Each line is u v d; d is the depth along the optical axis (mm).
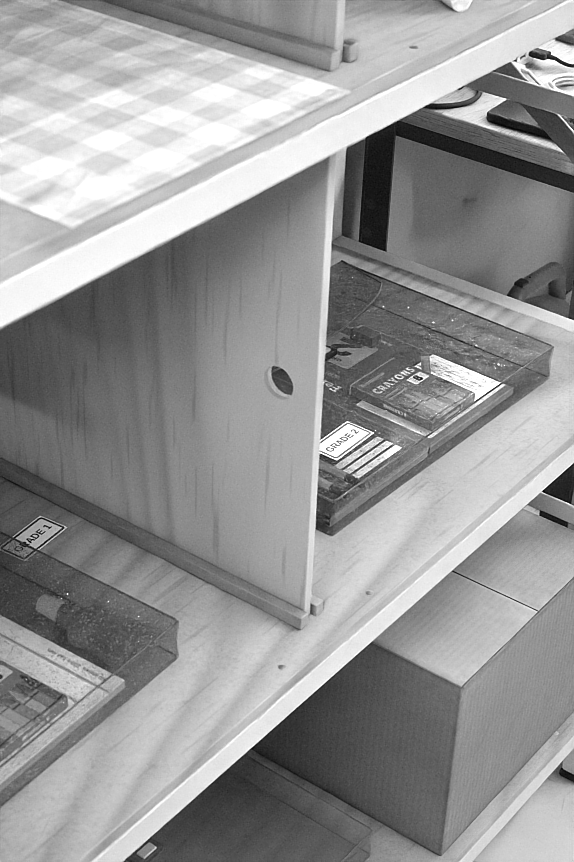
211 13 1148
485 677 1692
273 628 1355
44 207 913
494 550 1836
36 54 1103
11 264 869
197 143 991
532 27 1242
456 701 1663
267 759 1893
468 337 1761
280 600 1366
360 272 1875
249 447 1315
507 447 1589
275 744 1871
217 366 1299
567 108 1686
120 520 1449
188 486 1381
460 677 1659
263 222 1205
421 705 1698
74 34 1136
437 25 1179
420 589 1447
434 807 1751
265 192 1192
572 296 1895
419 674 1679
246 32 1127
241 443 1319
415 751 1732
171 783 1210
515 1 1228
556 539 1857
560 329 1782
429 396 1620
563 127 1717
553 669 1856
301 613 1353
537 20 1245
